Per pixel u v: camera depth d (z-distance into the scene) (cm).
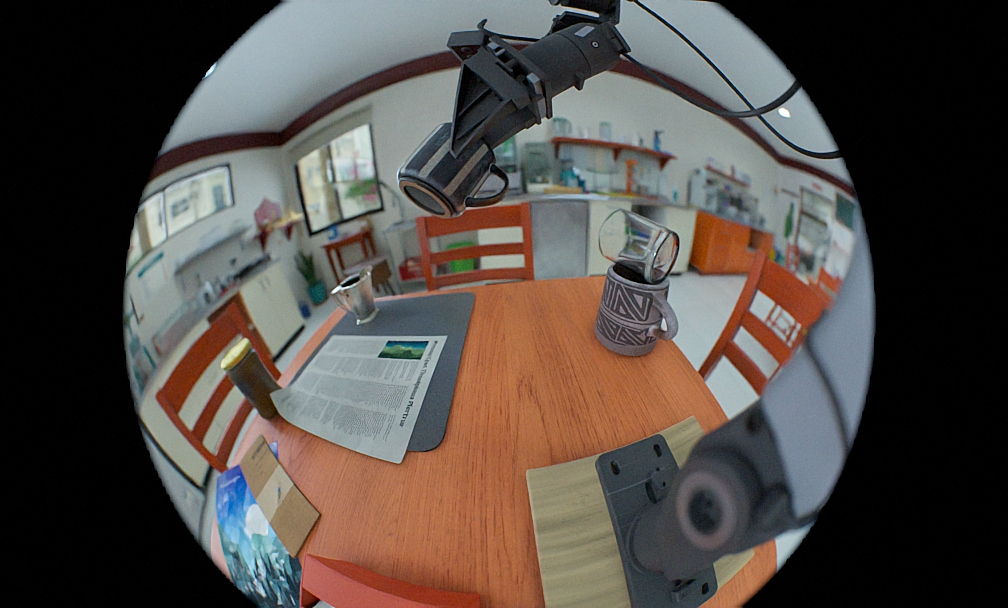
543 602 6.6
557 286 47.9
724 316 138.0
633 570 6.3
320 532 9.7
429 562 10.0
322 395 25.7
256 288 120.8
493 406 24.5
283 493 11.6
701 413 17.7
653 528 7.0
